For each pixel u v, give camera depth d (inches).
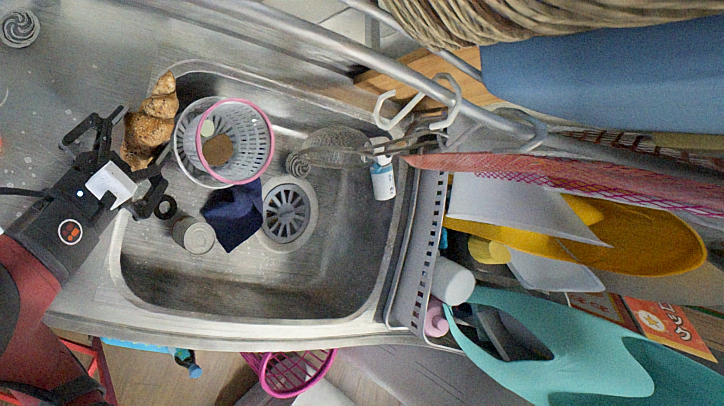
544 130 5.68
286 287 28.00
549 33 3.70
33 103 22.81
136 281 24.50
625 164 6.07
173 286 25.25
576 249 18.01
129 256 27.99
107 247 21.45
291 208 29.93
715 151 5.75
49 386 12.10
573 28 3.62
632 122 5.42
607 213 17.83
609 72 4.44
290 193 30.21
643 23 3.32
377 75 22.13
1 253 12.26
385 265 22.41
